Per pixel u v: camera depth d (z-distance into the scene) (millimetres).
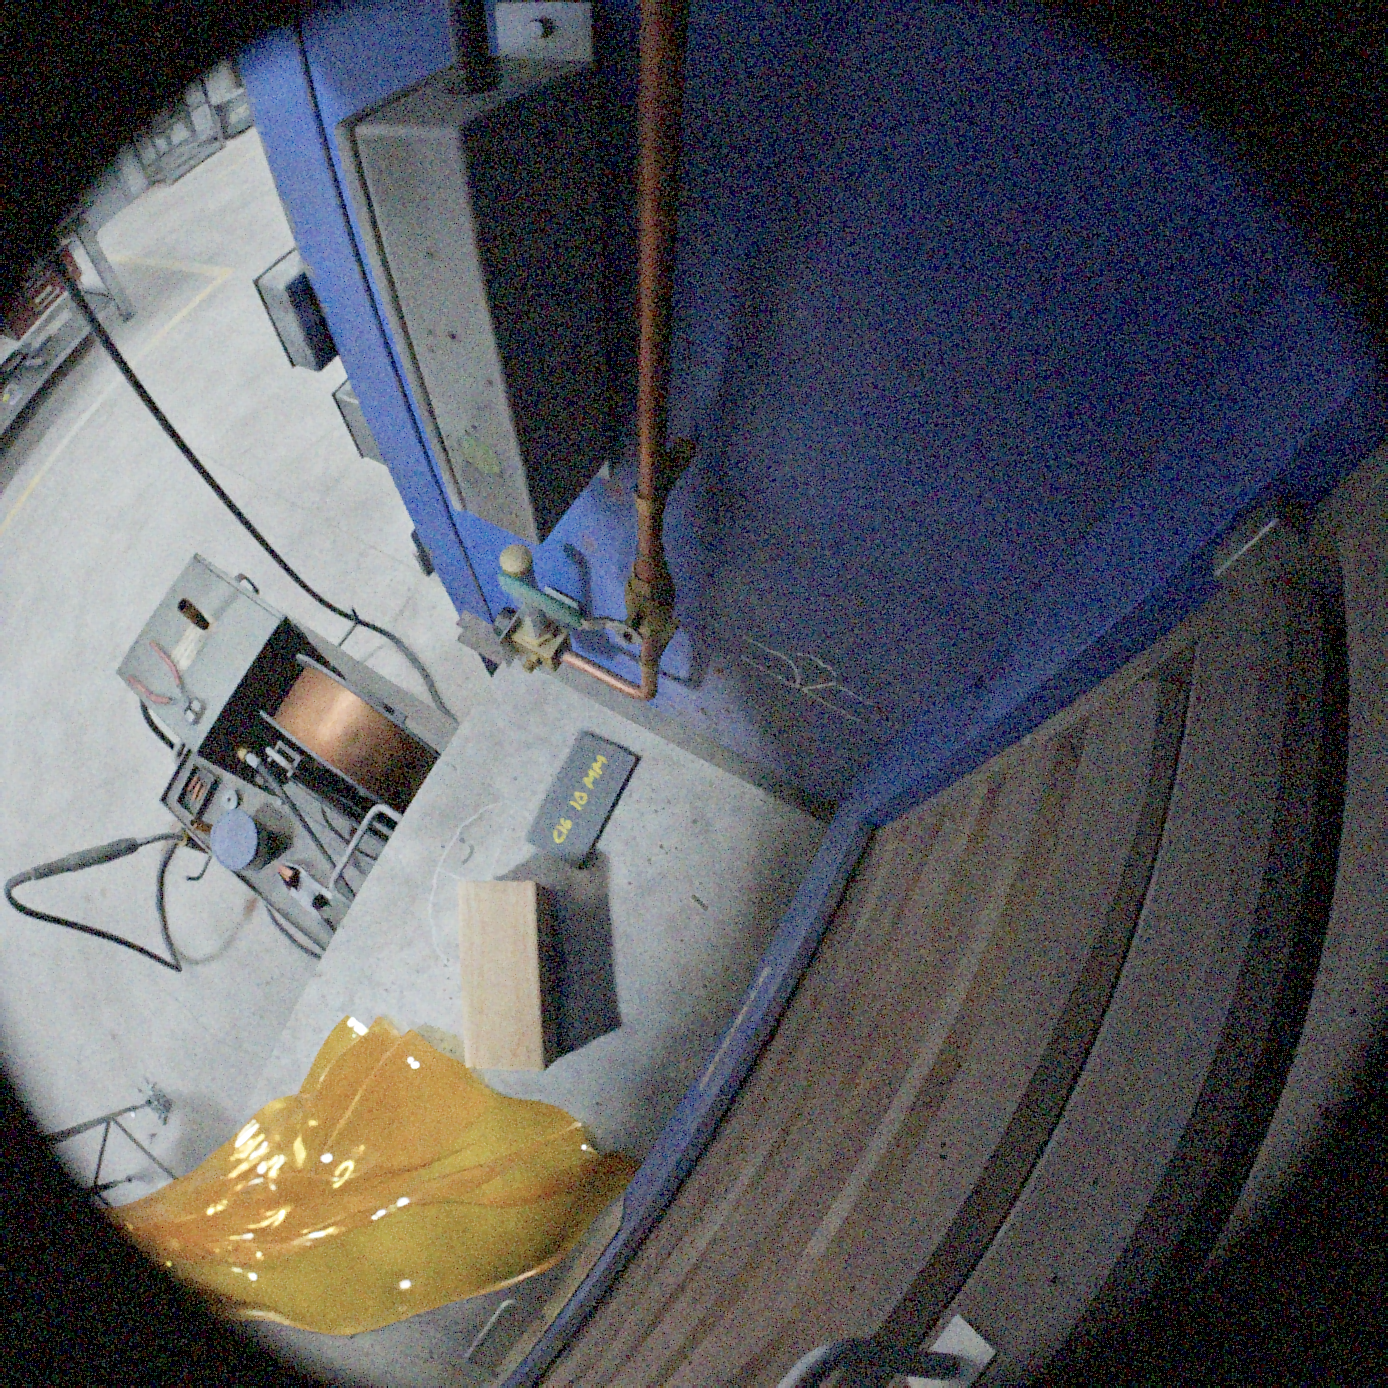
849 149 198
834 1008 385
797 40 161
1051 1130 166
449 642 1888
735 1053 497
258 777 982
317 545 1986
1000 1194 147
